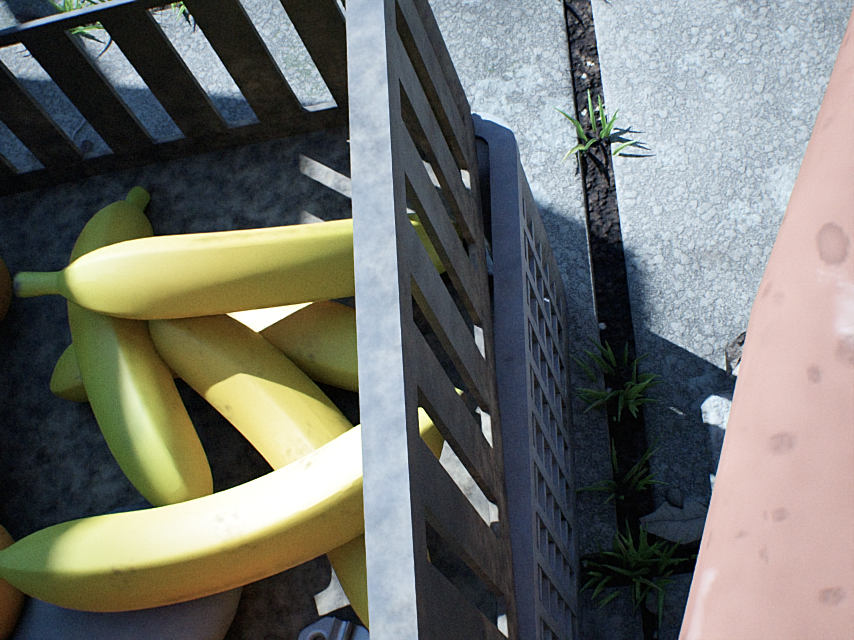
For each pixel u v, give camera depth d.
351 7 0.392
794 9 0.756
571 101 0.766
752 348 0.091
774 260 0.094
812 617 0.080
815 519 0.082
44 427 0.547
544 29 0.791
